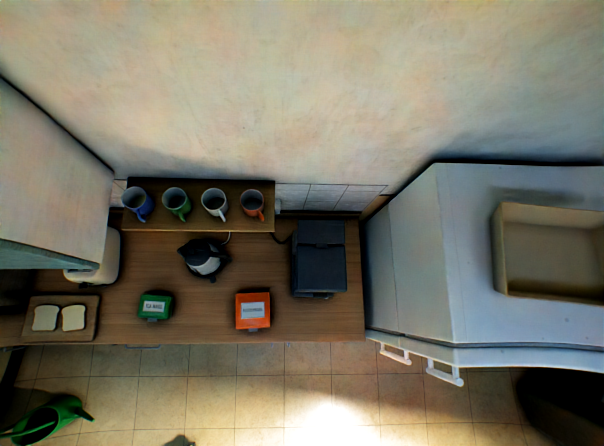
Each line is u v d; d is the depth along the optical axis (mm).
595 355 944
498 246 940
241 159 1103
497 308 954
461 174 1050
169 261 1638
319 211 1684
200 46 627
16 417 2230
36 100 789
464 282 967
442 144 1007
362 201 1535
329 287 1311
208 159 1105
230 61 666
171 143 999
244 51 640
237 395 2327
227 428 2273
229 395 2324
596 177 1076
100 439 2214
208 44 622
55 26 586
